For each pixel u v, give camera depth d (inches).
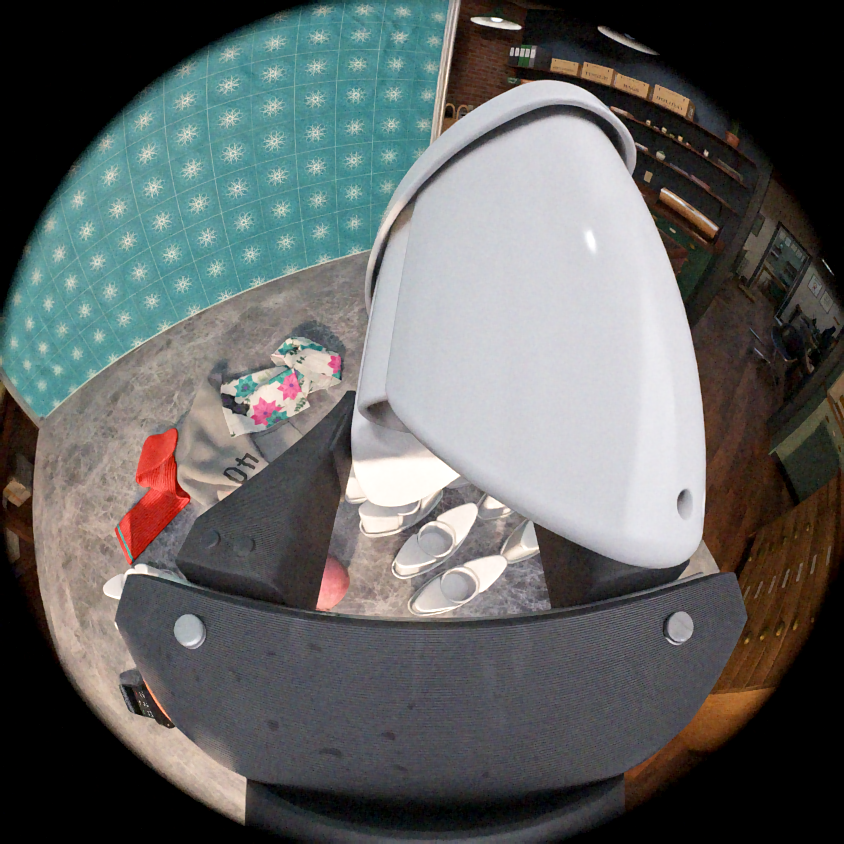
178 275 21.76
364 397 2.71
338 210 26.71
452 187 2.01
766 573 32.57
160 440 18.55
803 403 54.05
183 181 15.32
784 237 147.66
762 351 104.76
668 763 21.66
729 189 48.09
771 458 65.93
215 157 15.47
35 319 11.16
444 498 19.06
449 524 15.71
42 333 12.78
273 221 23.91
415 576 16.55
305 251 28.52
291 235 26.19
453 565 17.03
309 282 28.92
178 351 23.38
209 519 2.21
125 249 15.87
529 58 64.02
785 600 21.07
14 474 24.30
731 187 47.01
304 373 21.61
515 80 79.90
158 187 14.06
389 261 2.95
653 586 2.01
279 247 26.48
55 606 9.06
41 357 13.92
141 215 14.82
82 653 8.23
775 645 15.75
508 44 63.92
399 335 2.15
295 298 27.50
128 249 16.12
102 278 15.79
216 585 2.00
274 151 18.22
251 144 16.45
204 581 2.00
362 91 16.71
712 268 72.43
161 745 6.83
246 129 14.96
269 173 19.75
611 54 40.48
